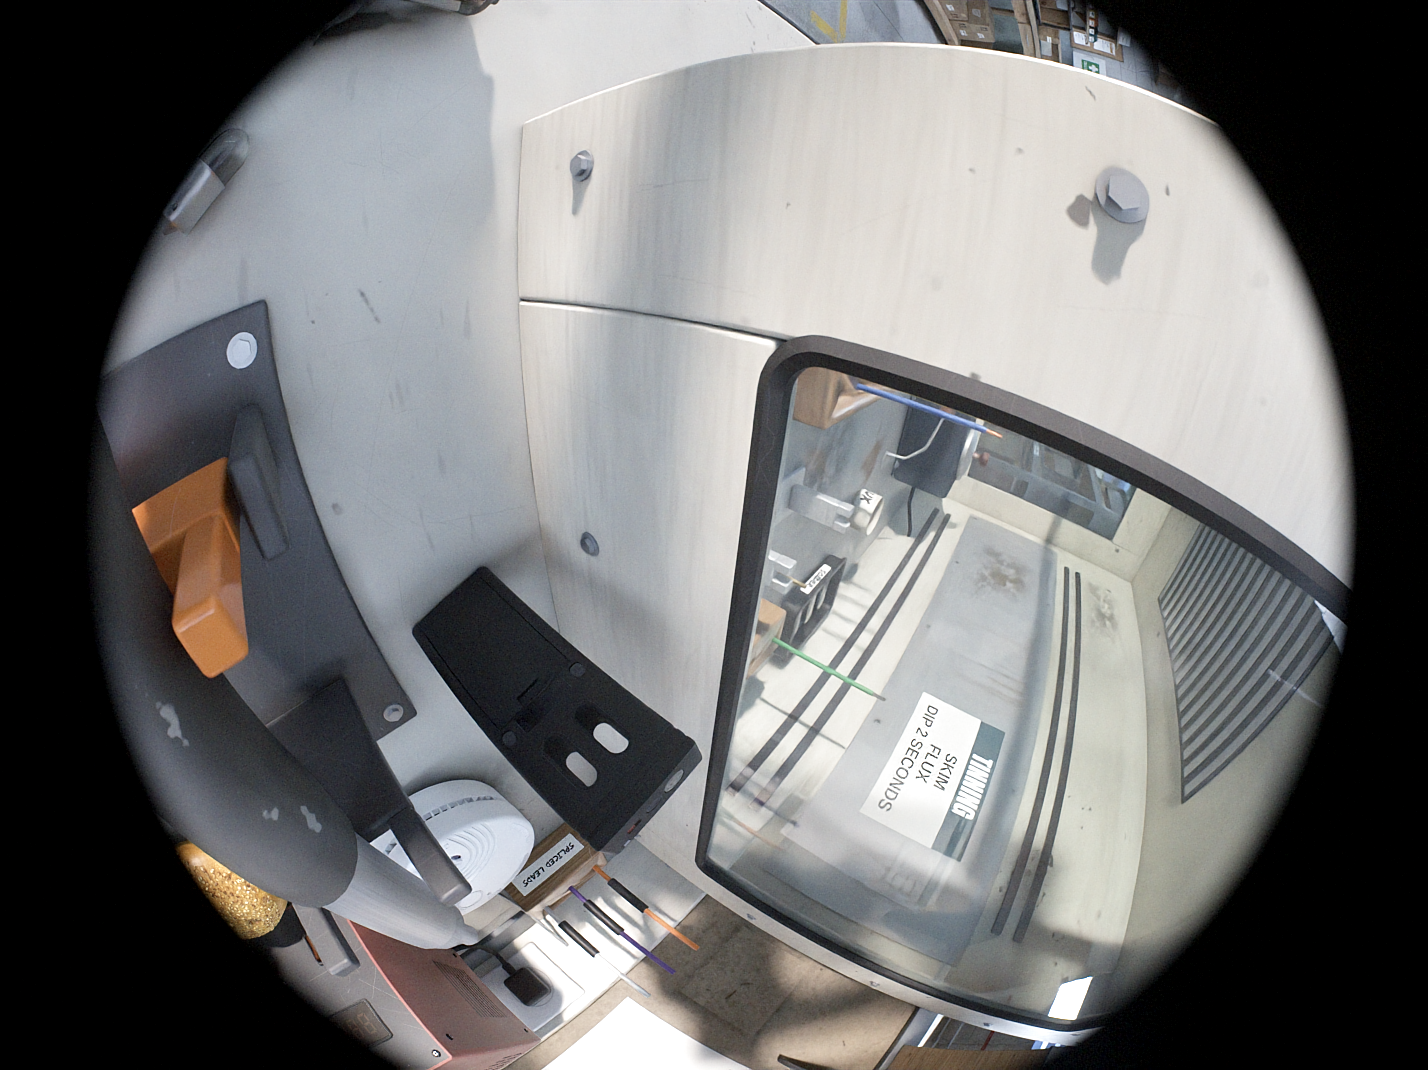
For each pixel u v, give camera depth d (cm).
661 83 7.9
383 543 14.0
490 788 21.8
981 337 6.9
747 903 28.2
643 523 15.0
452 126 9.3
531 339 15.1
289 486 9.9
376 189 8.6
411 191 9.6
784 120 7.0
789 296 8.9
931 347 7.6
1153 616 59.6
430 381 13.4
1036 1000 18.4
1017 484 276.1
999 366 6.9
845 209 7.3
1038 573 77.8
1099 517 171.6
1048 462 252.3
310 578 11.3
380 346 11.4
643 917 37.9
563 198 11.4
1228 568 37.6
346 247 8.9
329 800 6.5
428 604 16.5
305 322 8.9
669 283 10.5
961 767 44.2
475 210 11.7
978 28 165.3
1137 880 26.0
